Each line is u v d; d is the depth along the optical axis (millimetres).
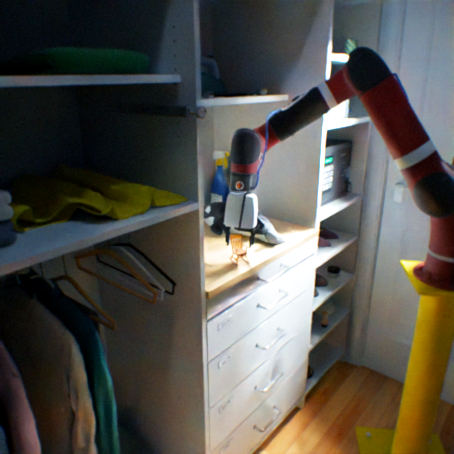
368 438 1776
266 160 1726
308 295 1728
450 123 1663
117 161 1275
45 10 1197
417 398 1468
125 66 930
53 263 1399
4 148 1195
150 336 1413
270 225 1540
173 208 1030
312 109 1278
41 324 1000
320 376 2054
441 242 1282
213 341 1265
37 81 744
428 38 1631
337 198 1879
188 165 1070
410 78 1716
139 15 1047
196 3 928
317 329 2006
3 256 757
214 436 1392
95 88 1254
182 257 1185
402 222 1899
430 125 1715
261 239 1530
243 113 1741
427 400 1454
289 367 1739
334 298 2214
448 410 1932
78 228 898
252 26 1602
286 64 1549
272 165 1712
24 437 872
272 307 1508
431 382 1427
